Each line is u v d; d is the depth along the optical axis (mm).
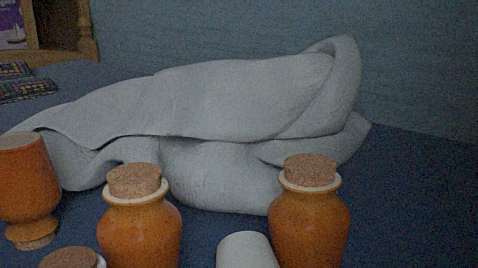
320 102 638
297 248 462
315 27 1205
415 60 1050
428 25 1008
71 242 604
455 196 696
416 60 1048
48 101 1255
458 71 992
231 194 608
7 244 602
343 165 811
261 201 592
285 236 464
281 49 1301
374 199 693
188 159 621
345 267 541
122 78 1496
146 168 471
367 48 1122
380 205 675
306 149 689
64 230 632
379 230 613
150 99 724
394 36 1067
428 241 586
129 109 809
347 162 822
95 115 771
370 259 554
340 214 467
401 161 822
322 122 643
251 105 651
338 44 662
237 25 1391
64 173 705
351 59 655
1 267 555
